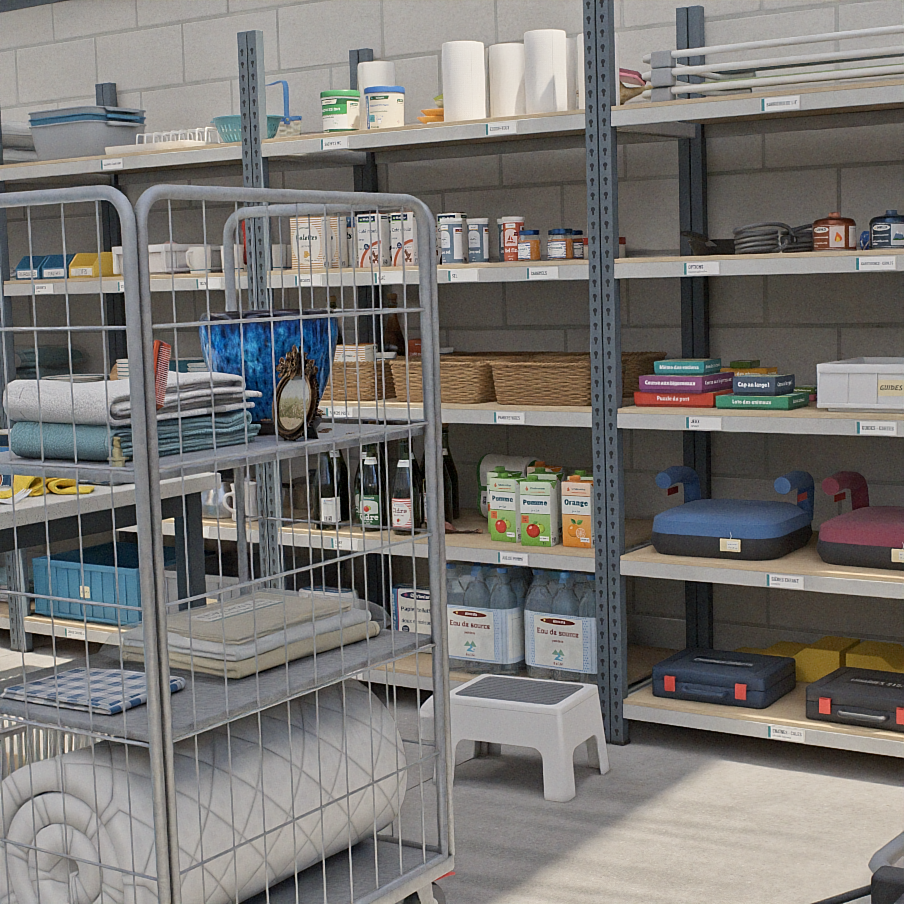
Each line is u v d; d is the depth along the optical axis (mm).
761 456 4733
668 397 4280
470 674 4701
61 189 2388
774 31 4569
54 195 2390
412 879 2976
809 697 4113
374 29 5339
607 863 3517
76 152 5431
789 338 4645
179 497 3325
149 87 5932
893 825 3692
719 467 4813
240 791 2723
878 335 4497
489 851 3614
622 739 4384
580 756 4302
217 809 2666
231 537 5109
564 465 5112
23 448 2632
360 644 2985
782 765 4166
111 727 2479
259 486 5017
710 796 3941
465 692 4111
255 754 2793
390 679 4813
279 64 5580
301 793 2834
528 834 3716
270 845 2764
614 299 4254
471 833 3734
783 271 3982
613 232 4237
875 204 4460
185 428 2659
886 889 765
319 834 2886
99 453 2541
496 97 4589
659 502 4937
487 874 3475
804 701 4293
